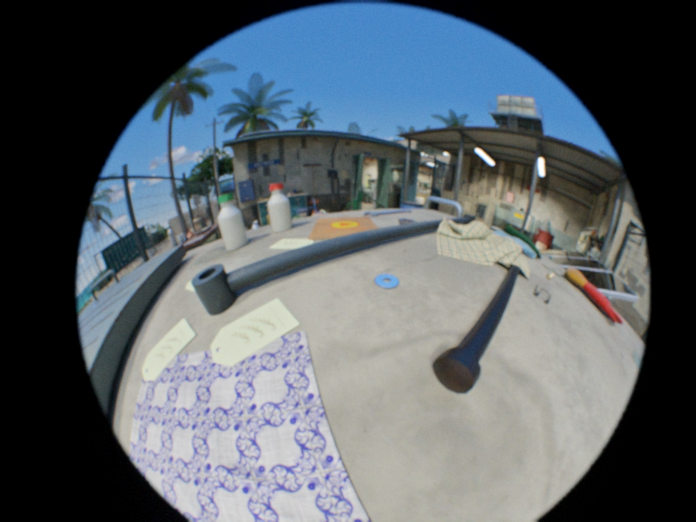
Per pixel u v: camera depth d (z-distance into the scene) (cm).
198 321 12.9
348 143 408.1
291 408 8.0
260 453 5.2
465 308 16.2
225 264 24.5
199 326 12.3
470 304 16.8
